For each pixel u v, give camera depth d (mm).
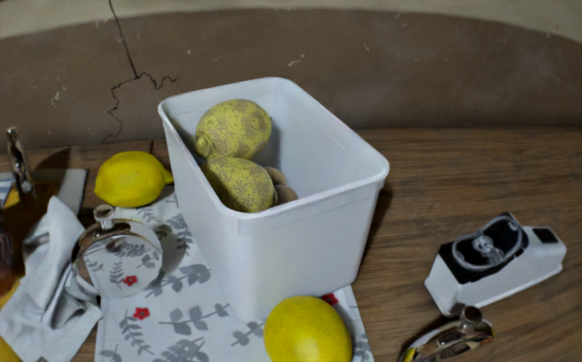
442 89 779
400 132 795
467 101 800
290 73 728
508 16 705
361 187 420
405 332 466
